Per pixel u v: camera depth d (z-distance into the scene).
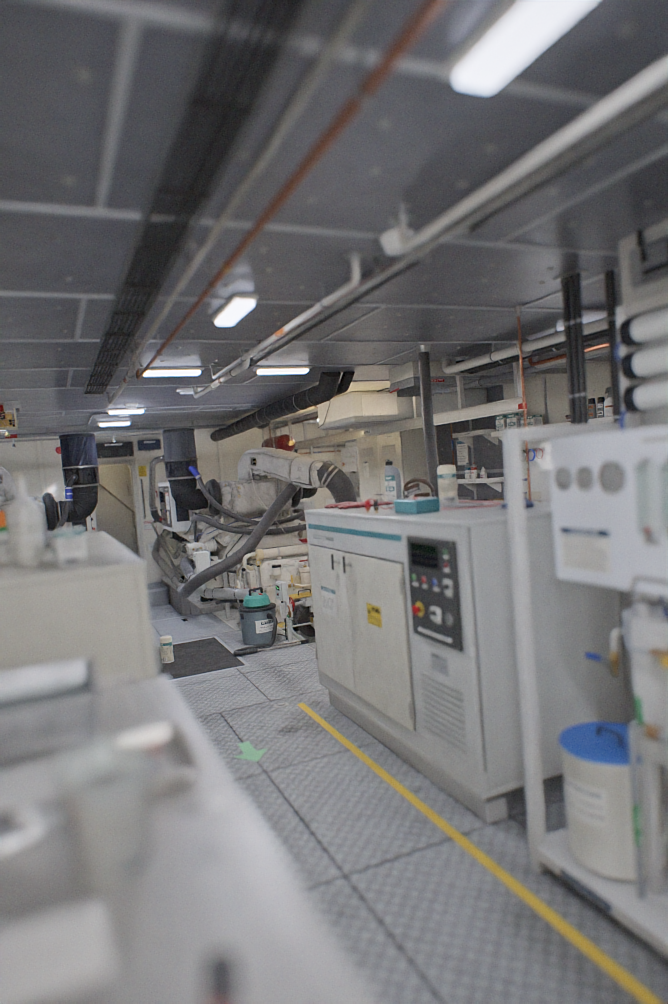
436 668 2.634
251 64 1.144
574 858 2.084
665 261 2.170
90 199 1.654
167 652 5.018
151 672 1.938
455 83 1.271
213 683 4.442
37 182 1.540
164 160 1.435
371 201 1.807
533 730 2.142
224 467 9.519
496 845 2.340
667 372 2.207
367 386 6.026
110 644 1.890
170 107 1.275
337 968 0.661
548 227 2.132
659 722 1.793
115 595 1.893
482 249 2.304
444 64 1.207
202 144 1.422
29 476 8.496
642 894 1.862
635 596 2.341
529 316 3.502
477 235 2.154
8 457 8.394
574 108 1.400
